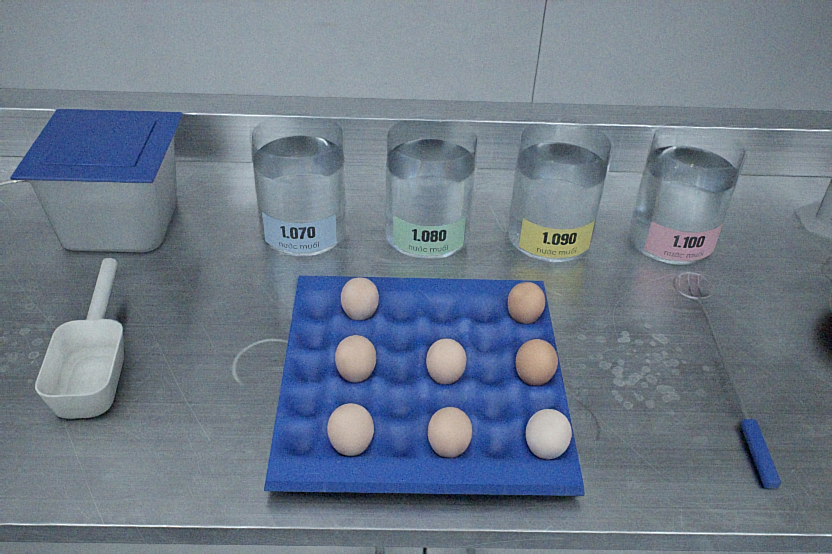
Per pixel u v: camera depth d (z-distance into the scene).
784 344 0.949
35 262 1.018
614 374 0.902
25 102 1.167
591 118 1.187
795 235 1.116
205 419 0.834
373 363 0.845
